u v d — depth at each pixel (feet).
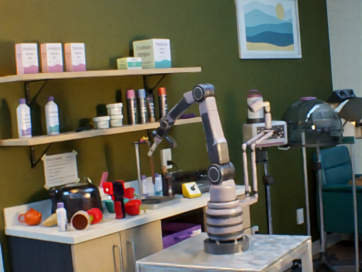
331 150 18.771
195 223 12.224
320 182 16.535
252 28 16.459
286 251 9.414
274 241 10.091
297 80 18.293
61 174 11.446
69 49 11.106
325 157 18.428
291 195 17.882
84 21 11.974
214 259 9.280
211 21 15.138
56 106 10.871
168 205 11.513
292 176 17.945
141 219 10.606
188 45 14.439
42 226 10.331
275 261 9.011
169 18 13.937
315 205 18.987
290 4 18.040
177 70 12.903
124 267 10.324
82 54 11.303
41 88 10.640
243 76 16.140
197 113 14.644
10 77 10.082
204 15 14.929
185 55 14.348
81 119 11.882
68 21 11.657
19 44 10.256
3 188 10.442
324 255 16.623
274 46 17.288
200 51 14.781
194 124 14.549
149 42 12.580
